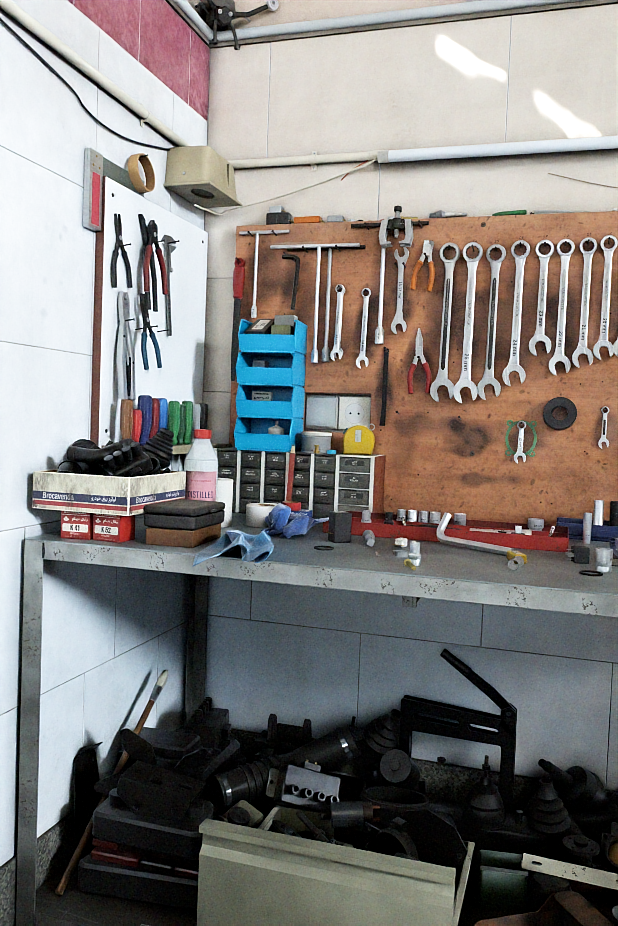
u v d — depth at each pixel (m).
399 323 1.992
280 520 1.612
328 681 2.107
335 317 2.040
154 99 1.886
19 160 1.442
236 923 1.397
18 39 1.423
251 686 2.173
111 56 1.706
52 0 1.509
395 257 1.982
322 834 1.656
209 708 2.044
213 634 2.202
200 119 2.120
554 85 1.895
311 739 2.020
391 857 1.329
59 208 1.560
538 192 1.913
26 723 1.500
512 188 1.930
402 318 1.982
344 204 2.055
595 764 1.913
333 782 1.795
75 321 1.630
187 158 1.937
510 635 1.964
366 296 2.005
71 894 1.567
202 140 2.137
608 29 1.855
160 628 2.048
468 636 1.994
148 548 1.425
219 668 2.200
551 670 1.937
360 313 2.021
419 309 1.976
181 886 1.496
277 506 1.643
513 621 1.961
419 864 1.311
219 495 1.720
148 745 1.662
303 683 2.128
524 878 1.554
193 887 1.492
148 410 1.771
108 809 1.578
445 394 1.963
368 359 2.018
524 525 1.772
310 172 2.080
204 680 2.197
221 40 2.130
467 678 1.923
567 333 1.874
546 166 1.905
